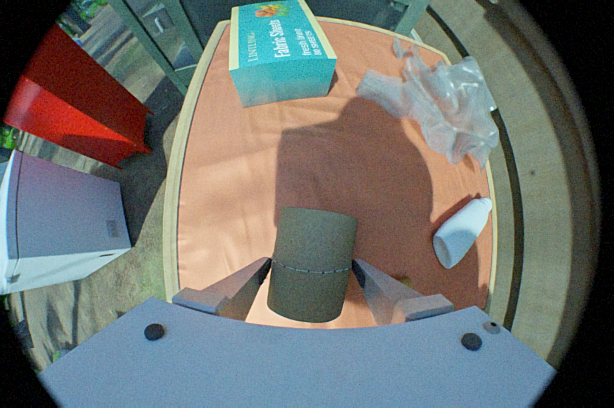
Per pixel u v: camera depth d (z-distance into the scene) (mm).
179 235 164
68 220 448
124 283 887
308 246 111
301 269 110
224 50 191
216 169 172
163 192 966
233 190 171
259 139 177
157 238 936
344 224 115
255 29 128
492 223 180
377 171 178
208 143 175
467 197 181
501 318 167
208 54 191
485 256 174
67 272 529
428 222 175
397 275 168
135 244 923
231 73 124
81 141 508
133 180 966
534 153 121
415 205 176
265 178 173
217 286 77
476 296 167
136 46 1127
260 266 114
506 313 159
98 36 1231
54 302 759
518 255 162
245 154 175
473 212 154
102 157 731
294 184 173
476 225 149
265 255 166
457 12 154
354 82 190
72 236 455
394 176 178
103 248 648
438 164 183
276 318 160
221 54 190
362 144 180
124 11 145
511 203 185
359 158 179
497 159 210
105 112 533
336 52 196
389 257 169
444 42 248
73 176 514
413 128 187
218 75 185
